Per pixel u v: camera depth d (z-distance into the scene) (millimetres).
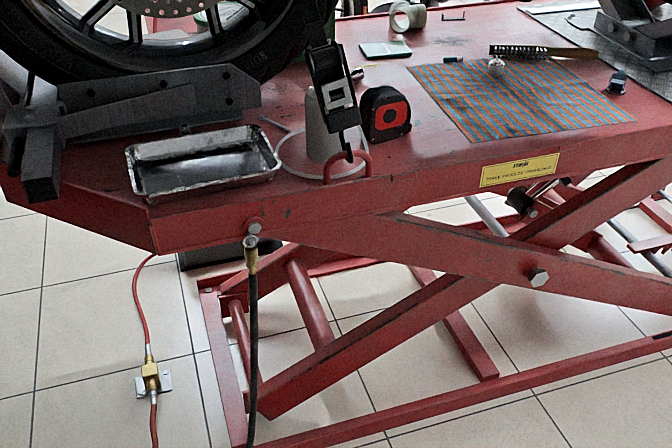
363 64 1359
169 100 1091
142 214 908
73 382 1633
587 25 1523
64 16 1011
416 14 1489
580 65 1359
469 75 1314
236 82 1128
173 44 1115
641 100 1227
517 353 1713
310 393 1505
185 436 1506
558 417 1552
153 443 1468
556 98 1231
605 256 1724
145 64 1080
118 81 1060
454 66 1350
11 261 2008
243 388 1618
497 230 1517
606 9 1472
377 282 1936
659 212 2177
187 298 1878
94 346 1728
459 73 1322
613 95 1244
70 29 1013
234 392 1571
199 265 1983
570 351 1719
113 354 1706
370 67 1347
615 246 2077
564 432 1518
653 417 1552
